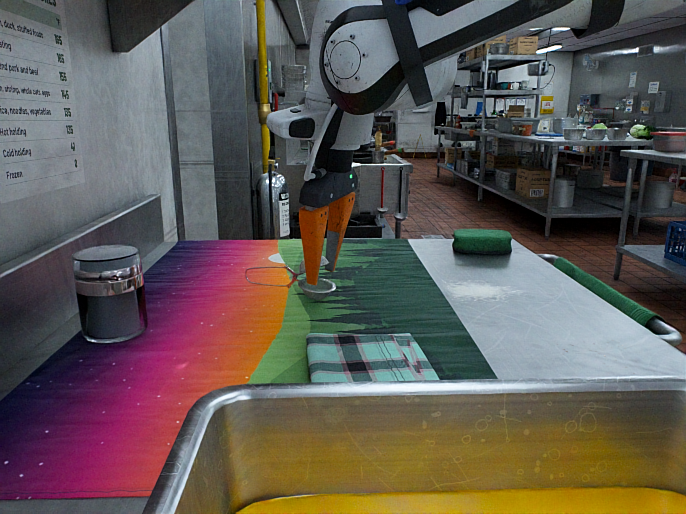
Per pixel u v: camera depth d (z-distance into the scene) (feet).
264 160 9.094
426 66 1.622
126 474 1.292
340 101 1.746
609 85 37.844
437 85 1.892
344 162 2.209
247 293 2.579
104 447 1.396
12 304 1.850
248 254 3.283
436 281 2.769
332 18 1.960
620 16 1.490
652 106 32.925
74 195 2.526
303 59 22.899
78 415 1.543
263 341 2.040
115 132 3.032
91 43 2.729
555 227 18.038
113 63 3.013
